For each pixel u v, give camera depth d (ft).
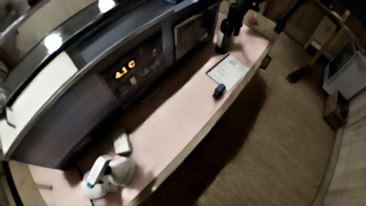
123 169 1.492
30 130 0.989
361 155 2.194
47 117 1.111
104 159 1.141
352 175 2.184
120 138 1.948
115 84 1.643
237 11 2.522
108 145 2.032
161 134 2.108
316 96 5.015
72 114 1.375
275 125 4.534
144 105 2.307
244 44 2.905
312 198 3.241
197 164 4.098
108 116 1.925
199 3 1.814
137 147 2.026
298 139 4.259
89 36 1.479
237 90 2.411
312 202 3.171
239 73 2.532
